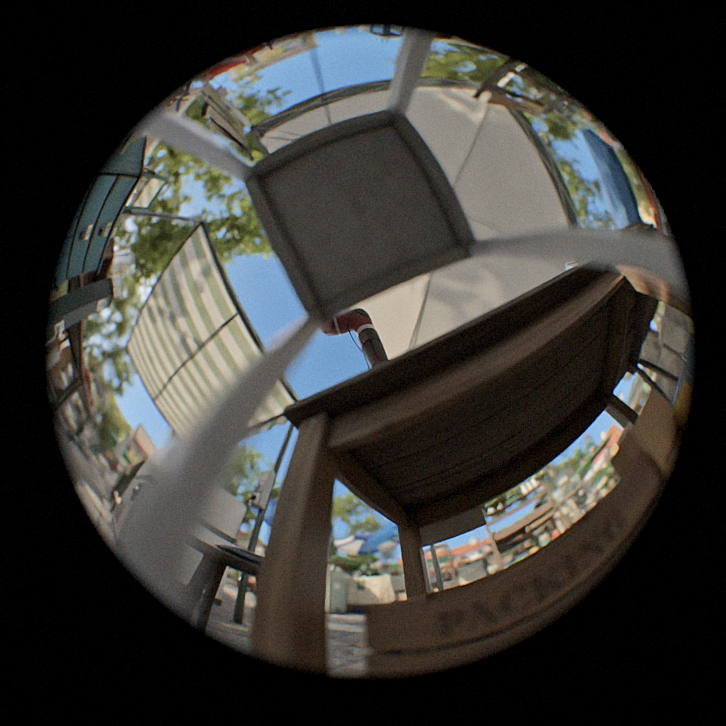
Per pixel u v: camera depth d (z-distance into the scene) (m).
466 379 0.325
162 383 2.034
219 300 1.722
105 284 0.297
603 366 0.436
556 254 0.111
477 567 2.137
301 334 0.199
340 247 0.288
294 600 0.080
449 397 0.310
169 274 1.547
